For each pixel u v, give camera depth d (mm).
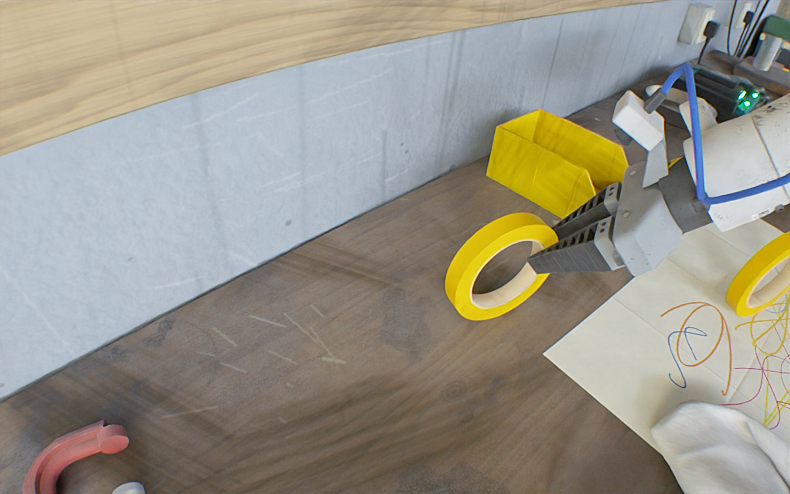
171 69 296
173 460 318
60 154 288
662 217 325
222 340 405
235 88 363
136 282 387
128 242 362
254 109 386
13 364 330
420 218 562
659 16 938
